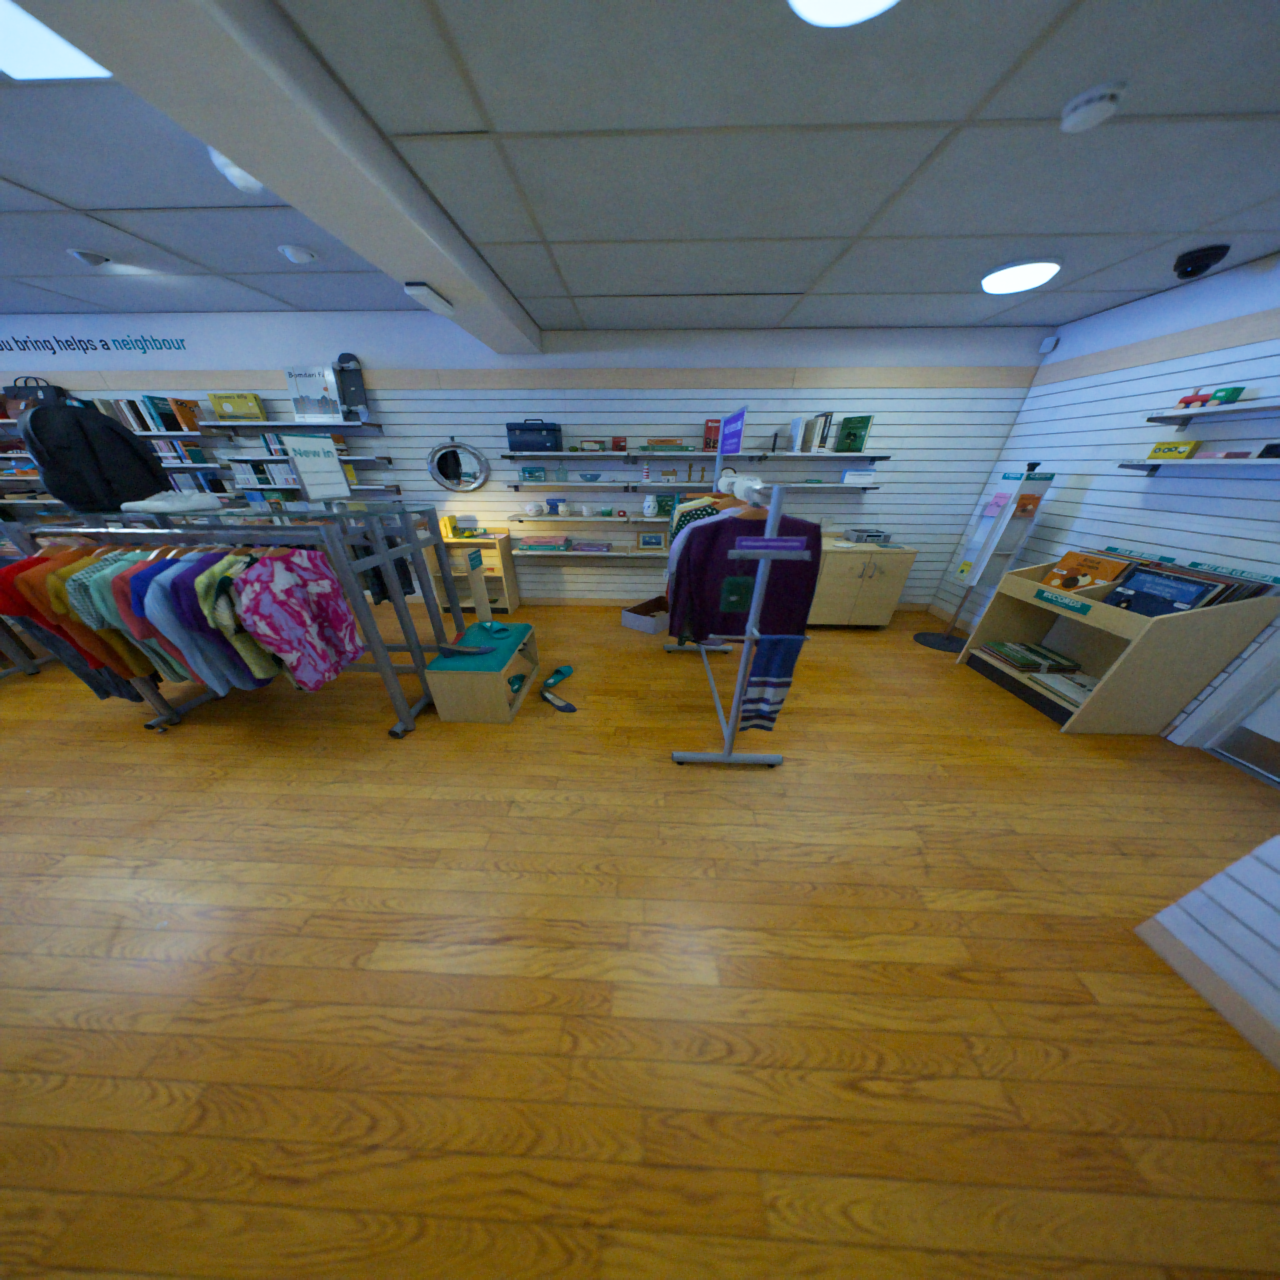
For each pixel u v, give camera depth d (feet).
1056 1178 2.533
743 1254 2.286
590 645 9.900
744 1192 2.480
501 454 9.515
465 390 9.612
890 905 4.095
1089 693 6.877
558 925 3.908
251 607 4.742
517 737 6.578
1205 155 3.841
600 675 8.505
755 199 4.499
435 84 3.154
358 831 4.895
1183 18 2.659
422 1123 2.735
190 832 4.875
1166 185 4.252
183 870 4.422
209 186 4.919
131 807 5.224
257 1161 2.585
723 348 9.030
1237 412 5.794
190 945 3.737
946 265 5.971
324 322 9.053
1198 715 6.226
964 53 2.888
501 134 3.608
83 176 4.749
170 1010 3.294
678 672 8.637
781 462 10.197
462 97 3.269
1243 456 5.606
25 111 3.868
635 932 3.852
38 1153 2.612
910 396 9.335
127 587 4.738
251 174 3.484
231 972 3.540
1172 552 6.585
